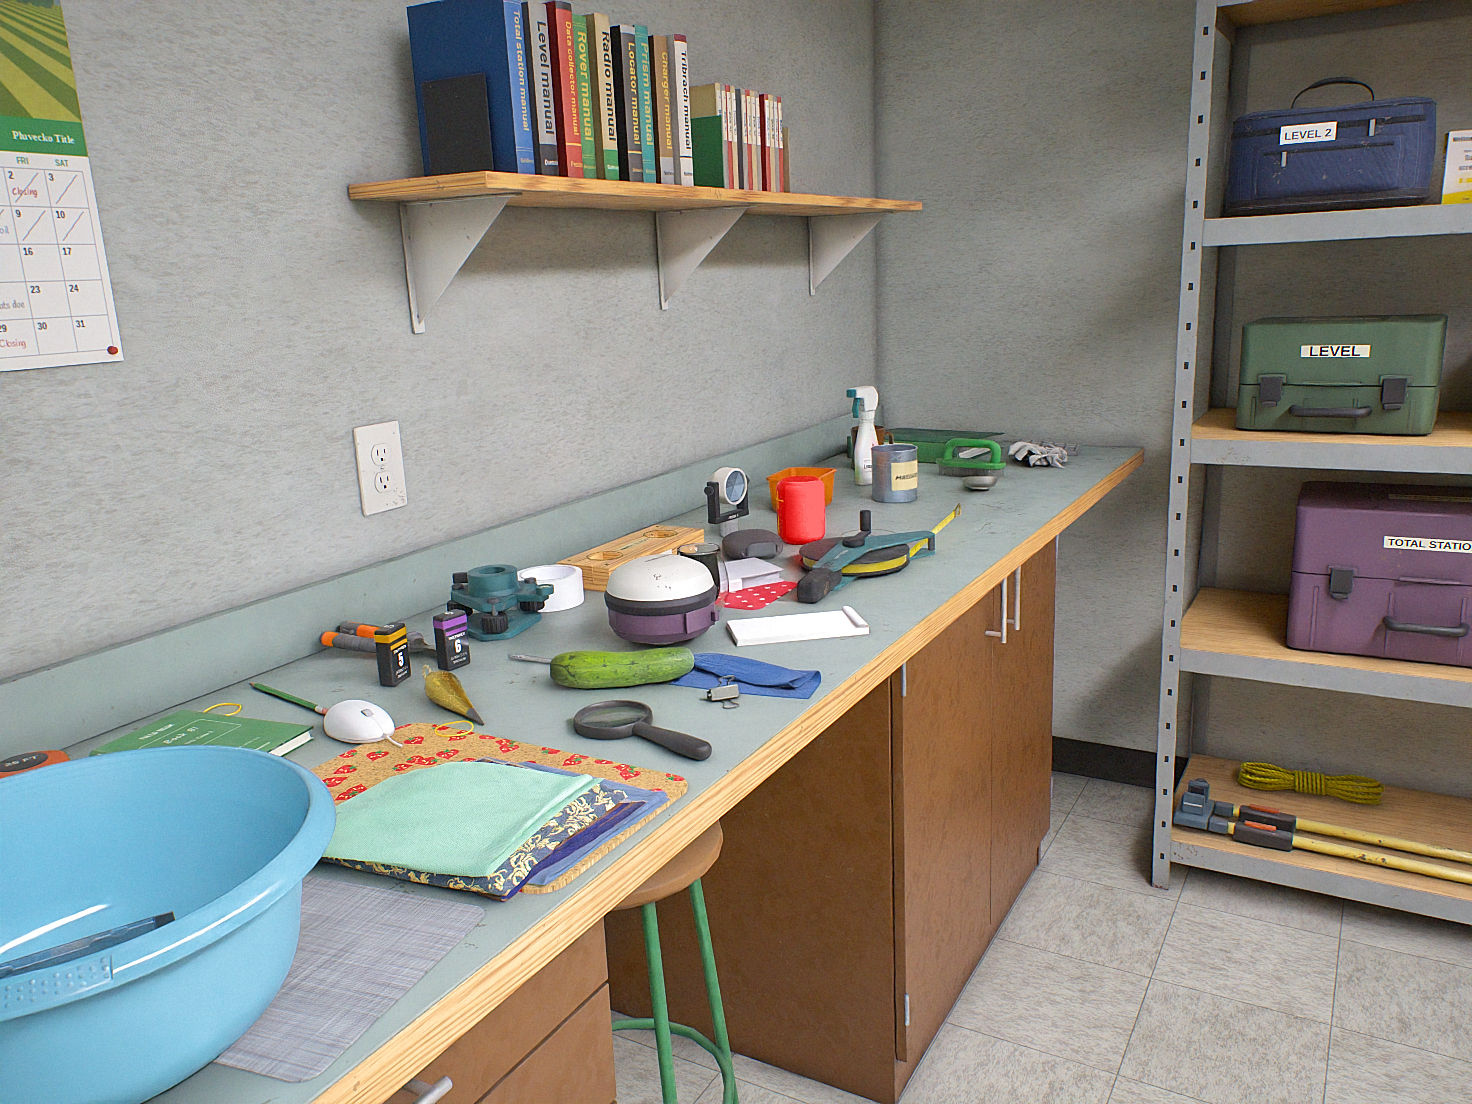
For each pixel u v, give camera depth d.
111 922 0.861
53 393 1.226
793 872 1.920
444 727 1.244
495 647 1.518
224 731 1.235
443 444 1.727
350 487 1.580
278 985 0.747
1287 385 2.298
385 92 1.580
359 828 0.978
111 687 1.286
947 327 3.015
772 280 2.580
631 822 1.007
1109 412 2.860
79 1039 0.632
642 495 2.163
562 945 0.900
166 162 1.315
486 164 1.528
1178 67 2.617
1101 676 3.021
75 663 1.249
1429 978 2.213
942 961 2.020
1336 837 2.502
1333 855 2.430
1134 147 2.698
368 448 1.595
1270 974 2.240
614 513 2.090
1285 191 2.182
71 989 0.602
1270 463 2.246
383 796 1.040
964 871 2.092
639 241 2.123
